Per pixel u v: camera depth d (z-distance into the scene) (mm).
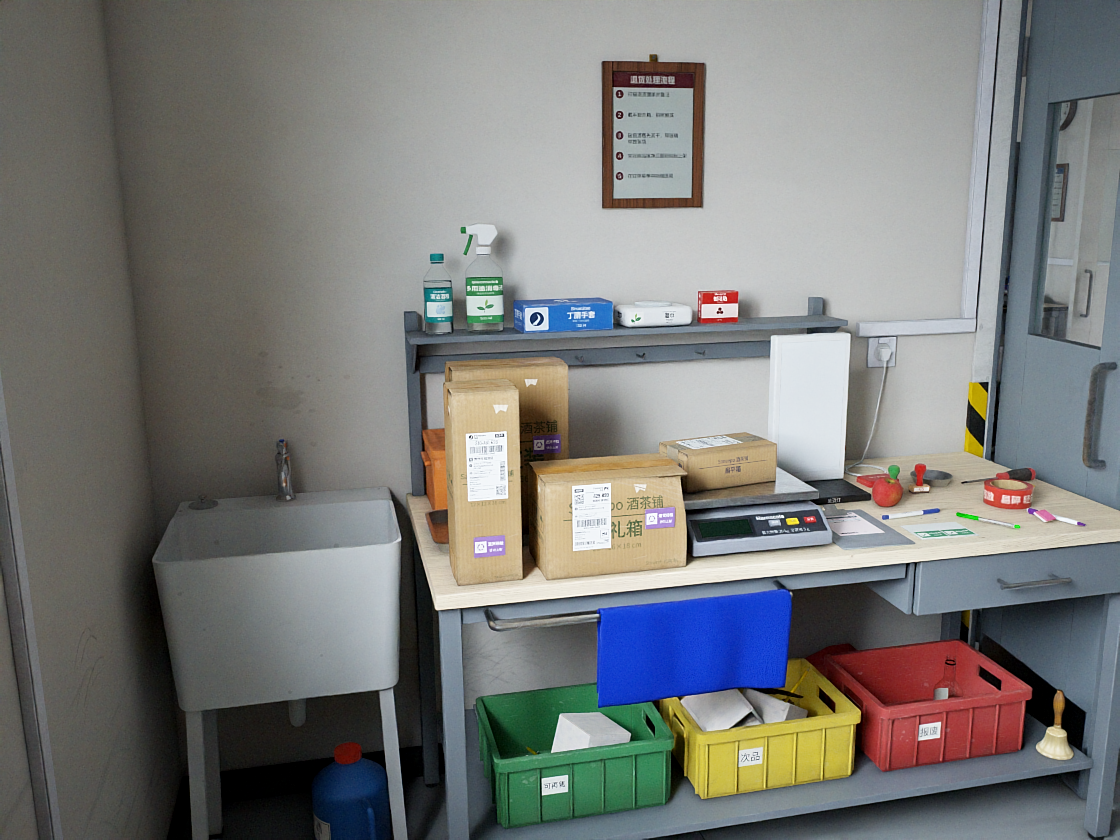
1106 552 2217
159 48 2210
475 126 2399
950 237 2747
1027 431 2734
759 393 2713
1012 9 2638
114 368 2065
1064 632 2603
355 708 2634
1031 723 2555
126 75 2206
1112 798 2381
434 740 2626
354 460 2498
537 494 1959
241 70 2257
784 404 2463
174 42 2215
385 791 2331
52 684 1504
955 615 2923
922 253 2738
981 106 2666
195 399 2381
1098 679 2487
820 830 2456
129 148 2238
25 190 1521
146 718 2170
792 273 2663
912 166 2678
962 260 2770
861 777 2326
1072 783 2592
